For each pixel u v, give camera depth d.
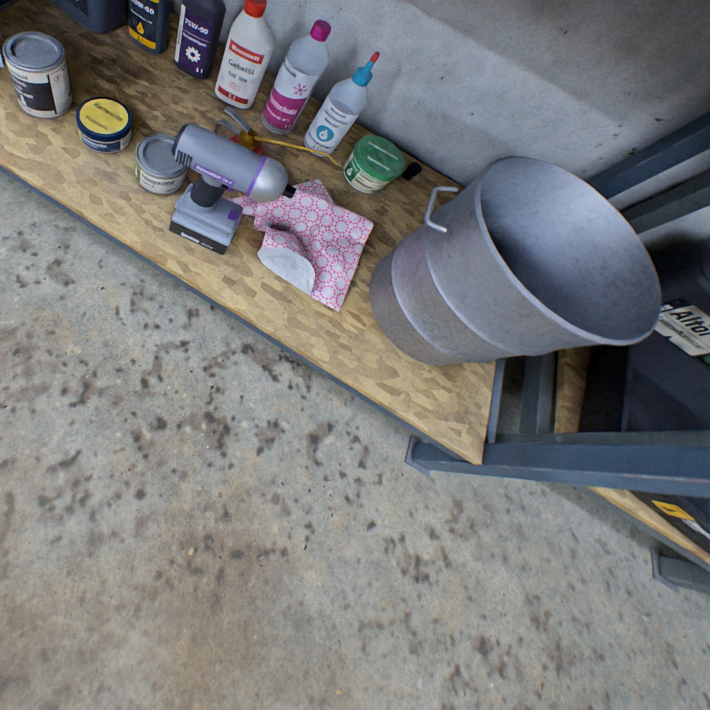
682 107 0.690
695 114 0.688
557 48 0.713
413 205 0.901
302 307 0.711
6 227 0.846
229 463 0.742
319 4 0.855
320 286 0.728
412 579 0.728
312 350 0.678
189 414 0.765
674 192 0.747
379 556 0.732
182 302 0.865
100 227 0.700
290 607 0.665
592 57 0.699
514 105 0.816
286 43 0.958
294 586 0.680
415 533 0.765
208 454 0.741
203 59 0.868
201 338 0.839
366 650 0.663
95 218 0.692
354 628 0.673
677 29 0.623
